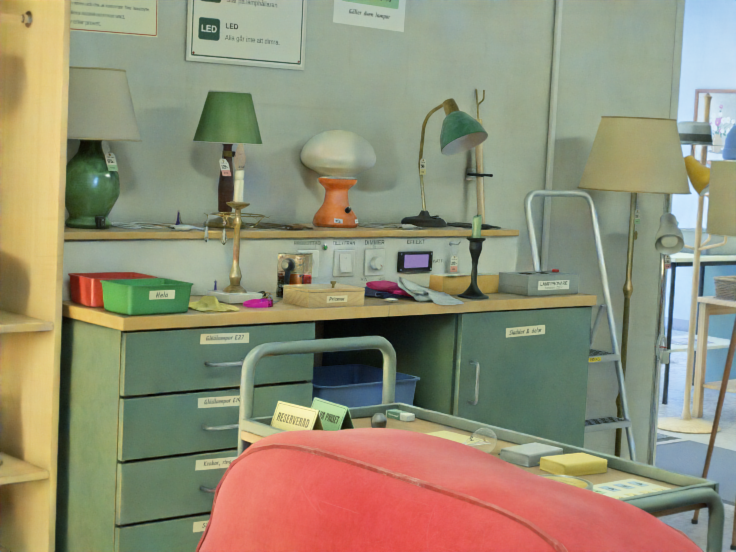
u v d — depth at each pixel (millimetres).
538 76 5369
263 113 4601
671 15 5815
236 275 4037
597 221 5231
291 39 4635
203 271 4165
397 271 4628
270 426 2618
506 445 2651
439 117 5078
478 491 1597
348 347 2824
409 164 5010
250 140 4277
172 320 3692
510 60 5270
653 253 5887
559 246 5530
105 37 4221
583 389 4726
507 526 1530
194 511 3800
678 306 11452
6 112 3931
